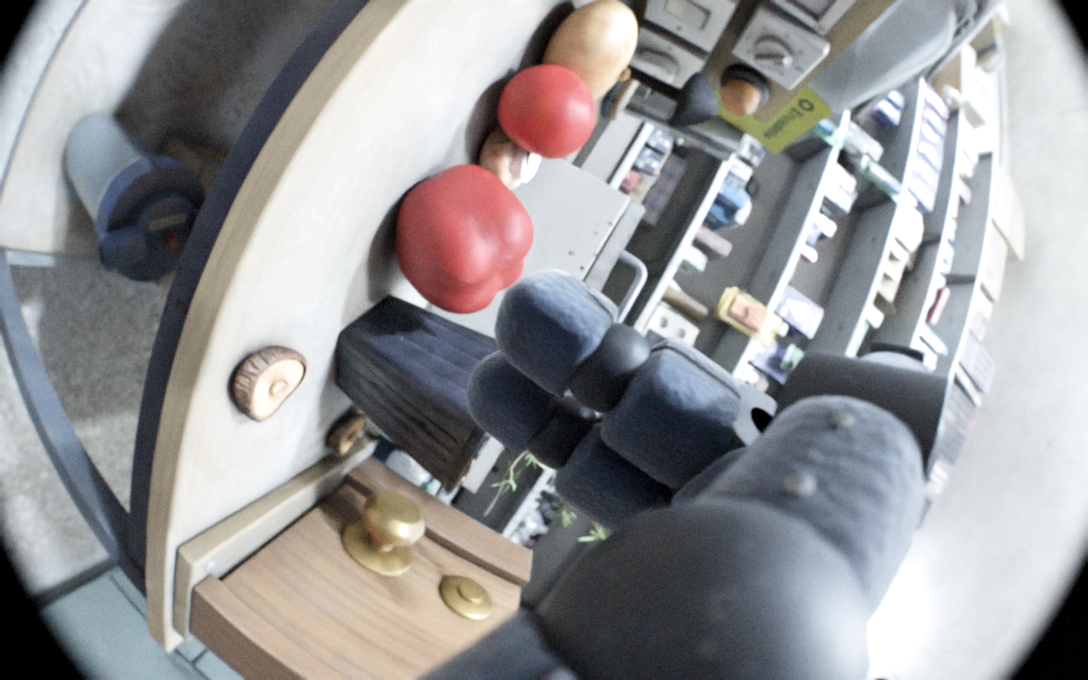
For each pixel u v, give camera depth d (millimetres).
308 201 138
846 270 1672
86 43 190
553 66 218
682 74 419
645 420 53
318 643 155
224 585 140
